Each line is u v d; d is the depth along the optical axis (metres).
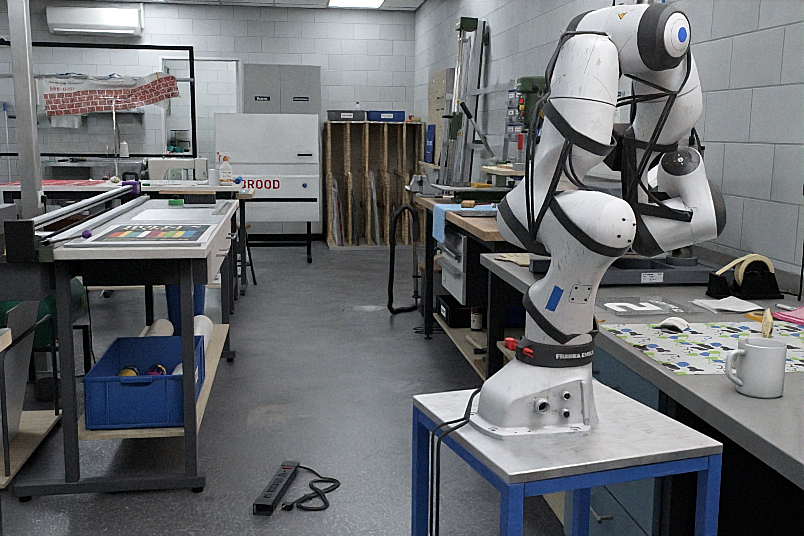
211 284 6.010
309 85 9.593
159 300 6.449
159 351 3.634
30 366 4.368
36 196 4.398
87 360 4.400
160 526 2.815
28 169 4.371
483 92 6.114
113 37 9.758
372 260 8.494
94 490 3.015
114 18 9.526
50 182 5.969
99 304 6.289
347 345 5.159
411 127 10.334
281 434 3.656
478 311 4.784
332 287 7.034
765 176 2.755
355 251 9.106
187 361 2.989
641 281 2.636
